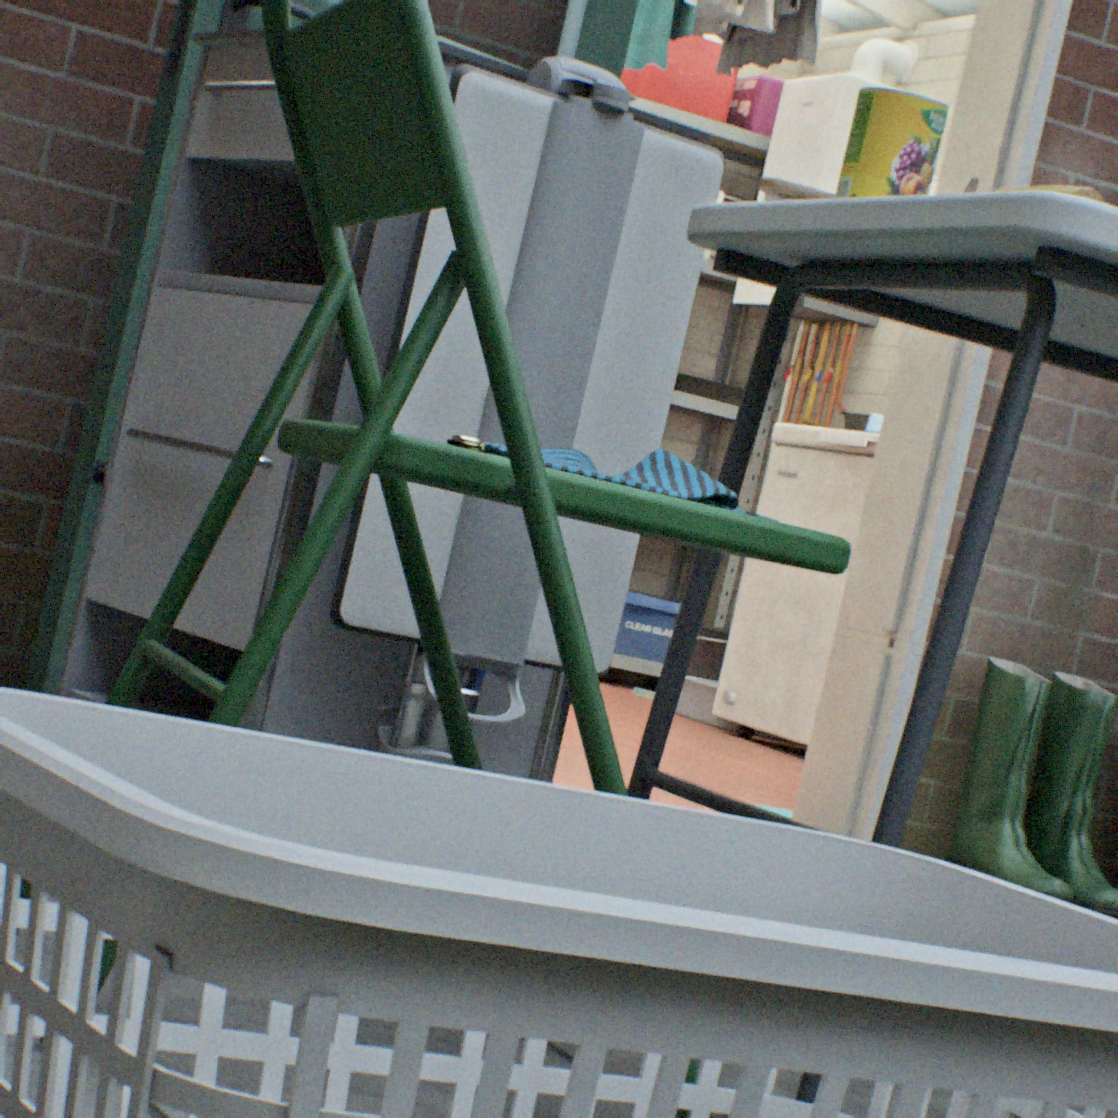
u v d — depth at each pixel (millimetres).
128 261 3792
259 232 3293
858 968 1061
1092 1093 1153
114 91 4089
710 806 2325
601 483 1971
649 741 2445
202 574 3018
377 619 2853
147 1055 998
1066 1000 1111
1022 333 2090
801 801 4937
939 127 2327
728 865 1482
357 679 2967
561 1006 1025
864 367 8650
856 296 2541
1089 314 2368
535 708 3098
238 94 3149
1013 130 4754
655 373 3003
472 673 2977
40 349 4084
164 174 3779
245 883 956
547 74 2919
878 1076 1100
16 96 4033
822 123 8563
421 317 1894
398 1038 998
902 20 8805
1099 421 4835
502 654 2923
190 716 3226
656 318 2994
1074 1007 1114
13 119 4034
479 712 3058
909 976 1073
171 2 4110
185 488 3084
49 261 4076
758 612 7530
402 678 2940
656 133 2962
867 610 4867
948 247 2151
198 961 987
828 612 7201
